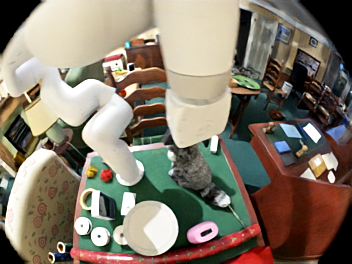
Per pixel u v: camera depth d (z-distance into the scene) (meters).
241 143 1.459
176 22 0.062
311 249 0.137
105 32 0.052
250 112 1.904
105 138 0.271
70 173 0.594
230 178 0.479
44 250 0.221
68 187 0.556
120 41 0.072
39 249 0.195
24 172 0.282
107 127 0.276
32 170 0.312
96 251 0.278
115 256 0.264
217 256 0.288
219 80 0.102
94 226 0.353
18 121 1.214
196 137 0.199
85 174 0.501
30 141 1.533
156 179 0.492
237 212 0.384
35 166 0.332
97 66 1.036
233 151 1.384
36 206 0.282
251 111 1.925
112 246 0.312
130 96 0.680
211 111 0.154
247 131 1.599
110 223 0.369
